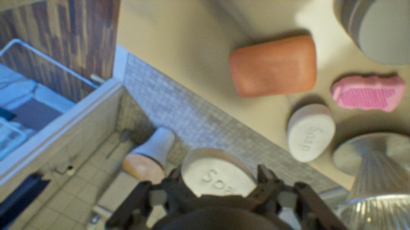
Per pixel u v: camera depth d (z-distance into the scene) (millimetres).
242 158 1761
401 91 177
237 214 74
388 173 199
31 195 1108
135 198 132
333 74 205
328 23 176
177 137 1867
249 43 212
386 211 231
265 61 193
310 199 125
